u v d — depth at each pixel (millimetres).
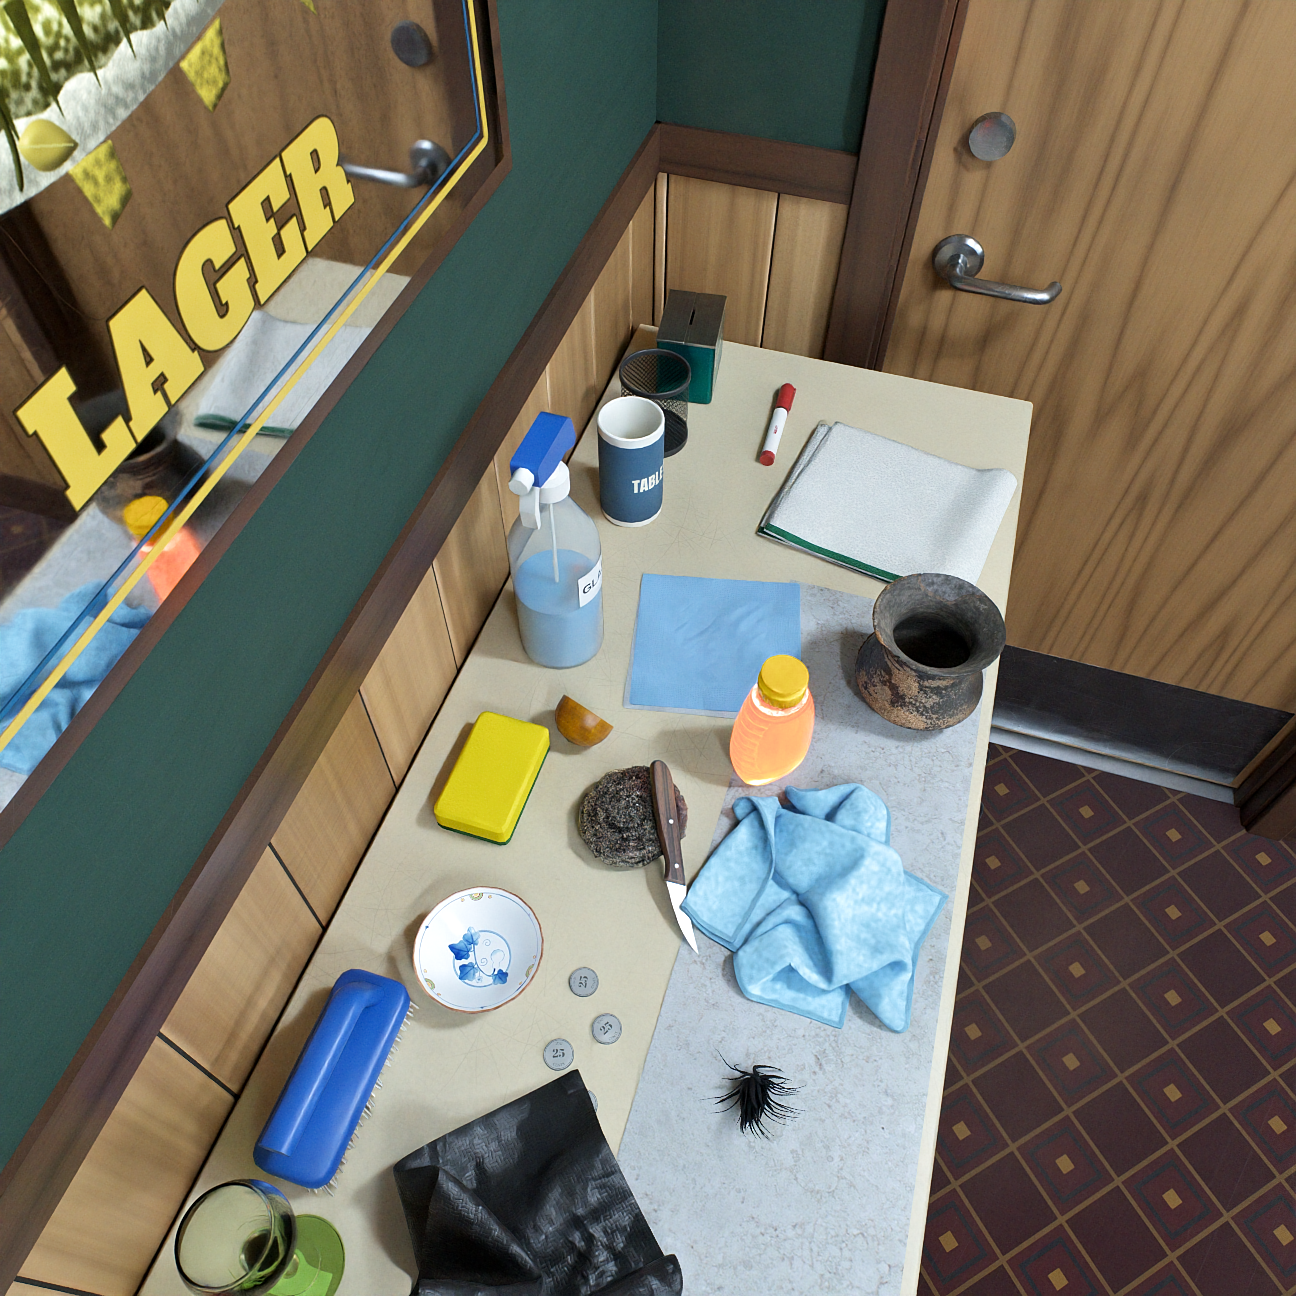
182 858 651
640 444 1061
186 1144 748
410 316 766
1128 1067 1702
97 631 496
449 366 853
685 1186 763
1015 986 1780
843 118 1182
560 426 850
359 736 862
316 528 710
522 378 1003
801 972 831
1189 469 1486
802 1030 831
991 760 2048
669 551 1139
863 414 1279
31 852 519
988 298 1376
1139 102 1145
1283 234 1206
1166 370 1379
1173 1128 1647
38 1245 607
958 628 979
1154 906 1870
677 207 1329
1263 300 1271
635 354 1192
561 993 847
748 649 1057
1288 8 1041
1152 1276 1526
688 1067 813
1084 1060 1708
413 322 773
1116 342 1370
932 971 861
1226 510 1521
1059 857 1925
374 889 899
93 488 470
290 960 842
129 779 580
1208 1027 1743
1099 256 1289
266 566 661
